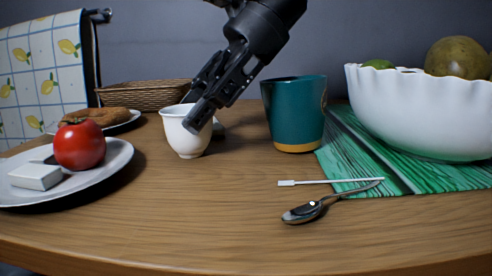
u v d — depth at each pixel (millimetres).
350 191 209
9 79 662
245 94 744
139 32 697
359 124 440
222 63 279
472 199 194
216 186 243
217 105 265
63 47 631
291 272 141
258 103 651
